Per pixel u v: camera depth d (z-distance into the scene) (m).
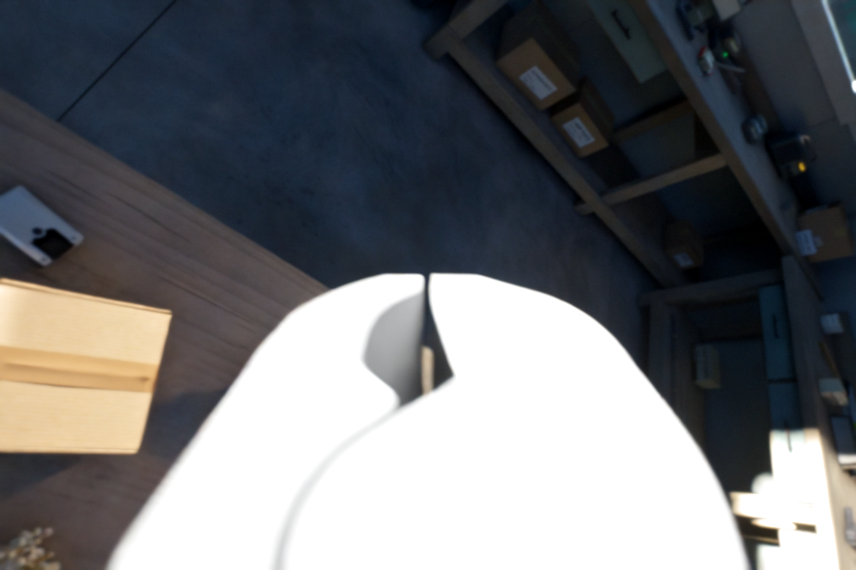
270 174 1.507
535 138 2.430
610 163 2.866
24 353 0.299
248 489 0.051
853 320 2.714
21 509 0.357
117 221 0.441
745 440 2.789
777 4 2.151
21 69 1.125
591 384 0.070
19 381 0.295
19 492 0.358
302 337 0.083
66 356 0.312
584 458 0.056
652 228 3.089
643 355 2.992
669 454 0.056
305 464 0.054
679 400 2.790
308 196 1.584
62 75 1.179
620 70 2.609
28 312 0.305
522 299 0.106
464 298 0.106
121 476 0.402
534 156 2.626
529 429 0.060
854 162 2.707
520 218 2.401
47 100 1.146
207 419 0.456
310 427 0.060
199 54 1.434
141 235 0.452
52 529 0.366
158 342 0.351
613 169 2.876
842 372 2.607
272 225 1.473
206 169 1.371
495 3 1.909
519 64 2.200
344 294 0.110
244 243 0.519
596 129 2.421
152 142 1.288
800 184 2.901
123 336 0.337
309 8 1.765
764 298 2.496
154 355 0.347
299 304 0.547
